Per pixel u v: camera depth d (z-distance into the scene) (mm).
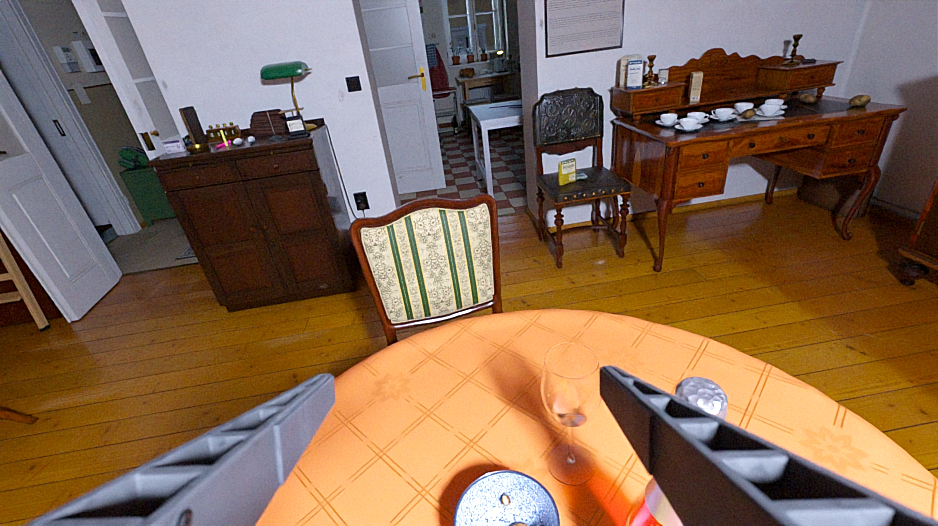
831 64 2409
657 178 2269
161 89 2342
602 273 2507
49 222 2661
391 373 846
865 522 57
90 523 60
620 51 2551
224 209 2270
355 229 1257
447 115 6802
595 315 927
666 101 2393
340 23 2303
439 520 582
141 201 4104
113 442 1788
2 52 3391
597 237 2916
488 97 6652
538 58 2512
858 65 2715
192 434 1777
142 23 2193
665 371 771
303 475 668
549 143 2635
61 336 2586
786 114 2252
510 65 6571
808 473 68
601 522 555
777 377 723
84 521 60
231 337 2368
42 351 2464
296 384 1972
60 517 62
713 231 2801
